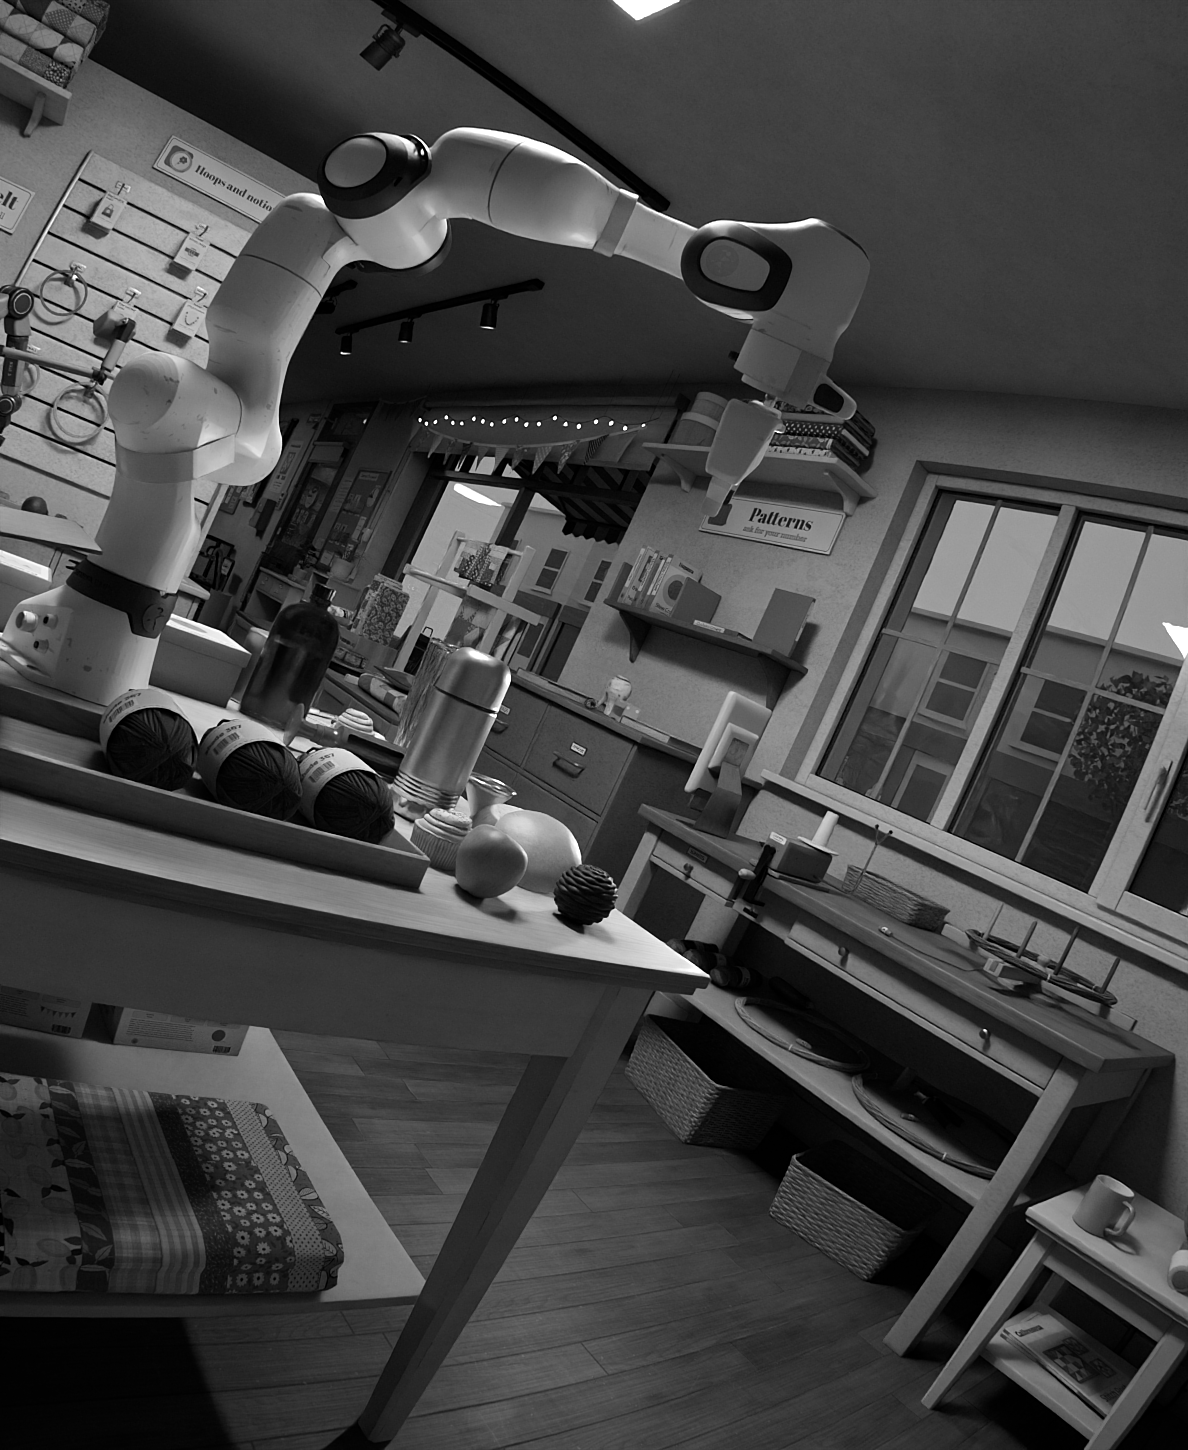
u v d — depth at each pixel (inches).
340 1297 36.41
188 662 46.26
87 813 24.22
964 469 113.34
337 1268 36.19
